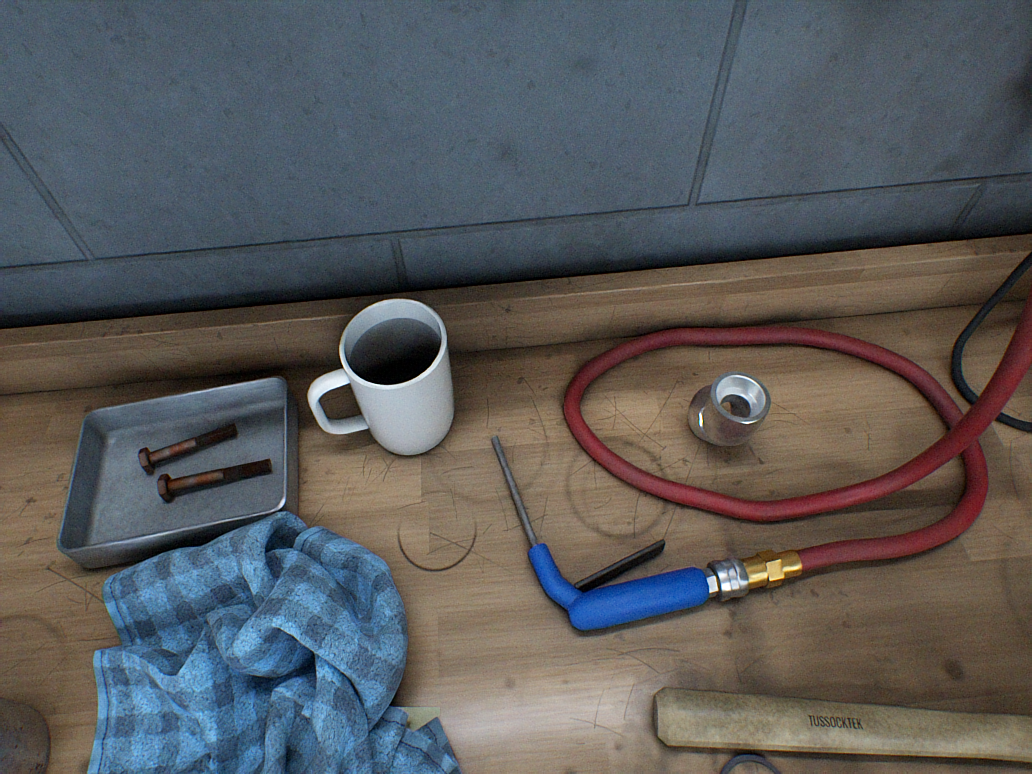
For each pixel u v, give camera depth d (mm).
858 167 508
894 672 427
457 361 581
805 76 445
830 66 440
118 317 573
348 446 538
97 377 572
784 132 478
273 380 537
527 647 446
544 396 556
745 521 488
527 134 463
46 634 465
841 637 440
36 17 378
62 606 476
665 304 555
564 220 526
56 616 472
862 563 466
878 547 452
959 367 542
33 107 420
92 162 453
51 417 567
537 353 582
